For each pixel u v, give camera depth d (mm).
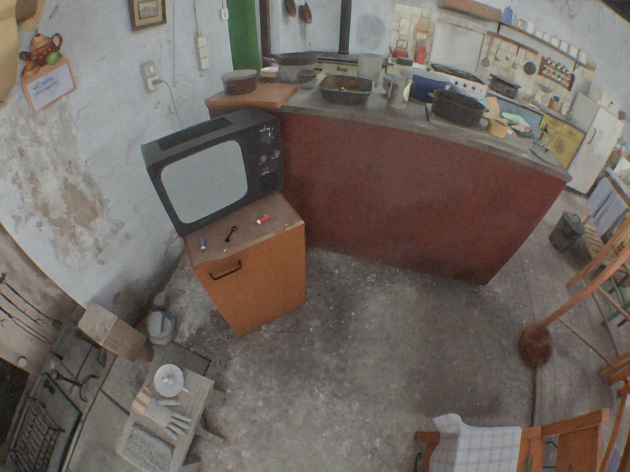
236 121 719
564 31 1300
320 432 844
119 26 615
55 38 373
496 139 785
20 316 700
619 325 913
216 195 767
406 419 866
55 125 534
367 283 1375
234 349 1096
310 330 1182
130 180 977
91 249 820
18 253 710
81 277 777
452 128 833
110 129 790
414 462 721
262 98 911
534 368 931
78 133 646
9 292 640
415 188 1035
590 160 1755
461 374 986
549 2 1161
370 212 1213
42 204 558
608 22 787
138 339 908
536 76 1892
